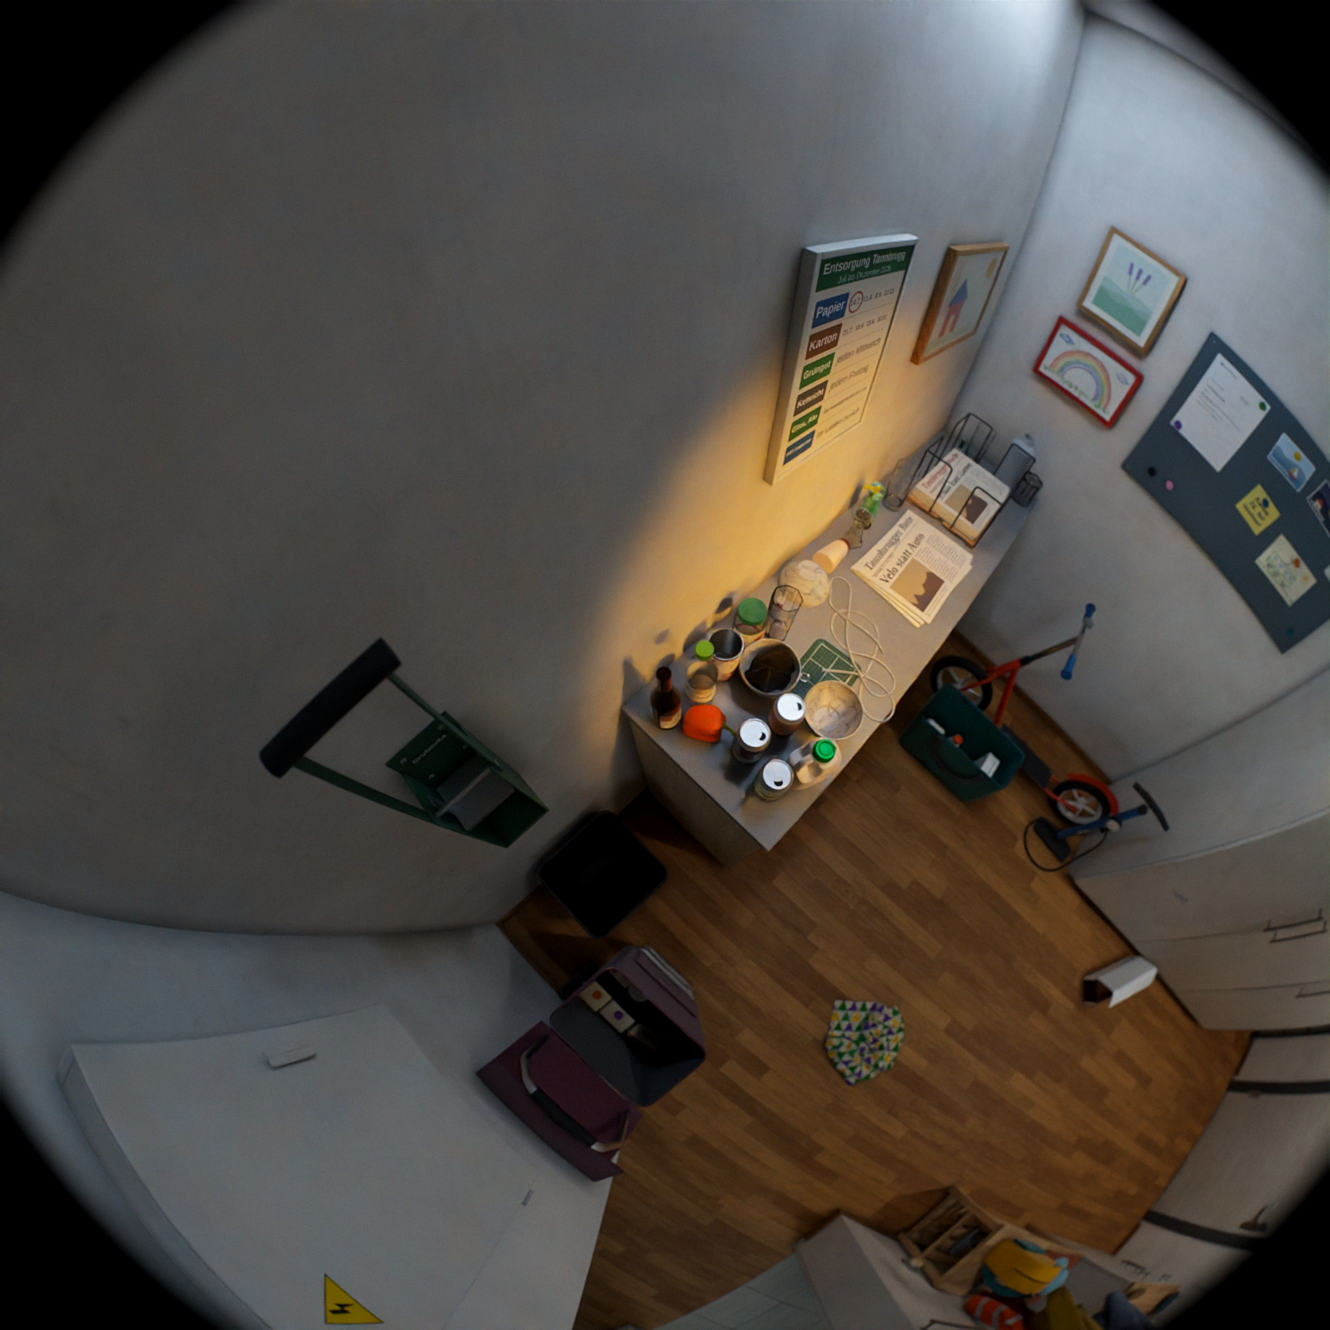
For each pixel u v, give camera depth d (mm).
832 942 1651
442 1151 373
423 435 332
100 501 141
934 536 1295
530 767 933
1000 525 1359
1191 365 693
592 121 204
